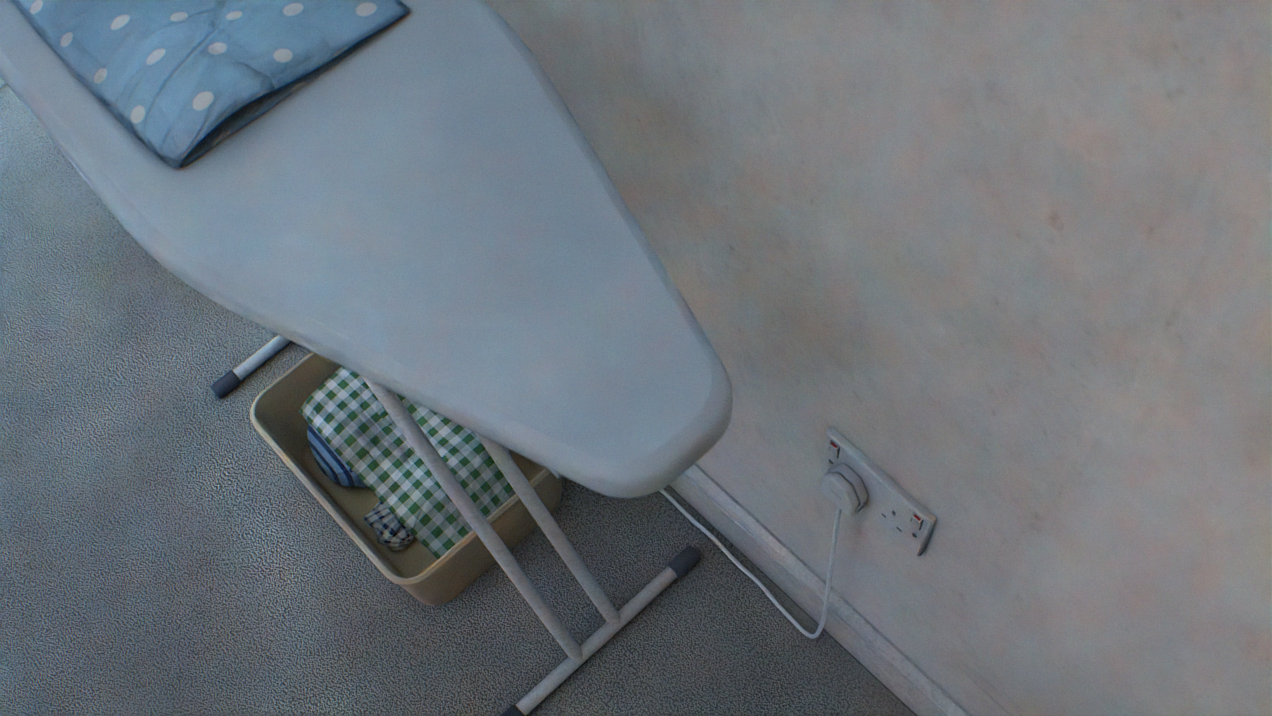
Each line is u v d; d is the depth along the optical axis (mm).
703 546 1666
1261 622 847
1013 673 1269
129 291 1823
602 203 809
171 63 832
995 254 791
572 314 770
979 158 733
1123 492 873
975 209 773
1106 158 649
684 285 1215
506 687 1573
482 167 821
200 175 816
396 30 879
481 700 1565
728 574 1650
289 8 871
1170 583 908
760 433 1342
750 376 1251
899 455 1116
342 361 771
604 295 777
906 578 1313
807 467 1307
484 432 754
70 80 860
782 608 1625
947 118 728
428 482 1586
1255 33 514
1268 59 519
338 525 1662
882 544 1297
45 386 1746
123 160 823
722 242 1083
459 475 1594
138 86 830
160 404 1736
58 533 1643
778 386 1215
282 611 1606
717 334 1239
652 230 1179
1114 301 732
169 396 1743
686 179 1048
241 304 777
